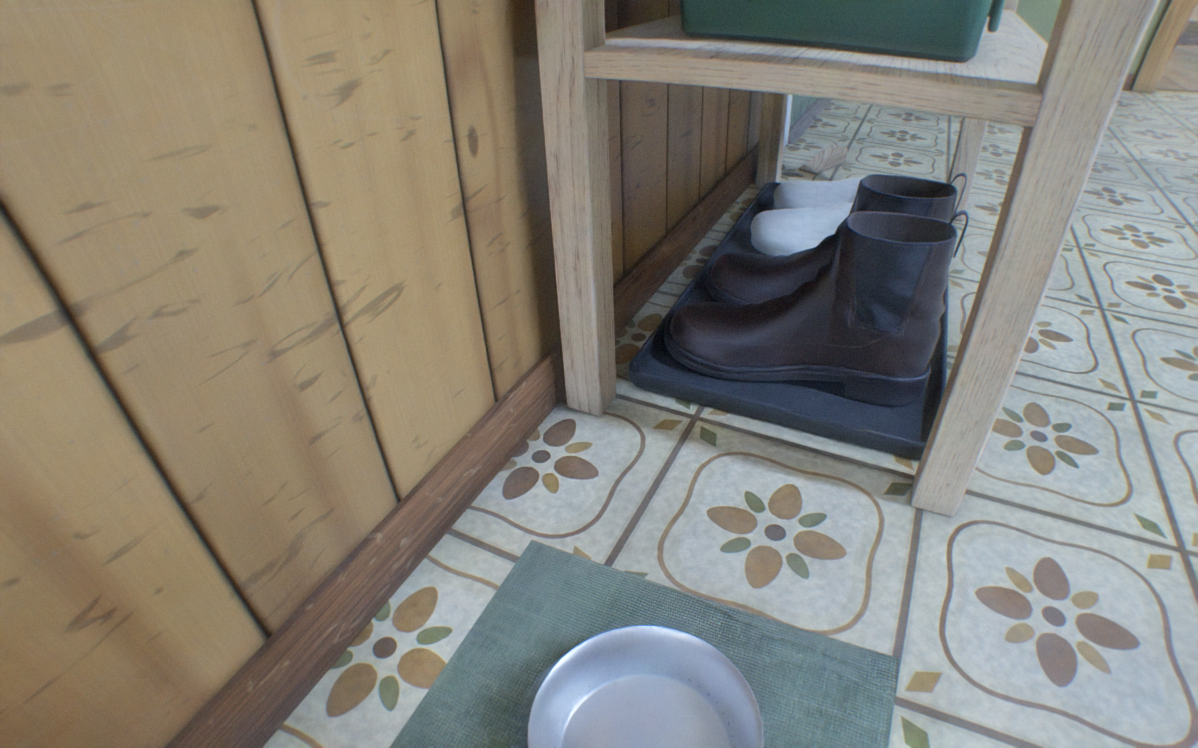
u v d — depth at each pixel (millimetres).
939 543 506
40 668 259
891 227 608
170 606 313
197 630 331
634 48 454
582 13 434
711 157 985
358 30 337
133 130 245
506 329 567
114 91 235
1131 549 487
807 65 392
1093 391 663
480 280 513
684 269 917
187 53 256
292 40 302
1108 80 317
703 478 580
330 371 388
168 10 244
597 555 512
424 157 417
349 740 387
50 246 228
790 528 528
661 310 824
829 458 595
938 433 489
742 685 372
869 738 379
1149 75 2055
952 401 469
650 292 846
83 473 259
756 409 635
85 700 280
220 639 348
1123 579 463
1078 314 800
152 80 246
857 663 423
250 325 325
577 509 553
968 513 530
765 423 639
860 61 411
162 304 276
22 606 247
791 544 514
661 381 668
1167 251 965
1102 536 499
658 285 868
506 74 472
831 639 441
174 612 316
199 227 284
